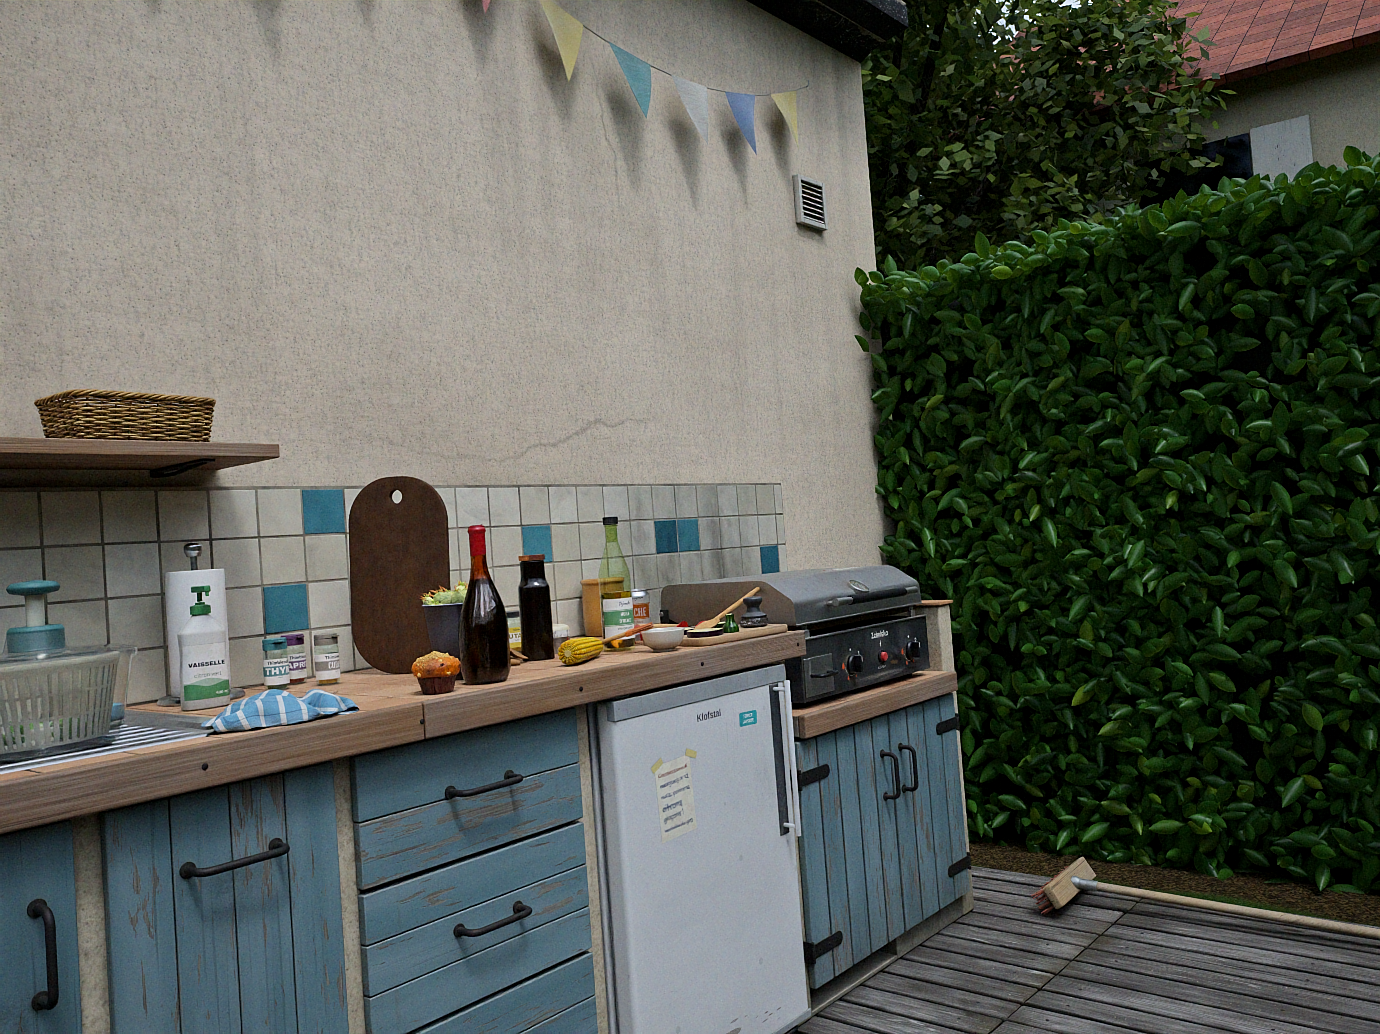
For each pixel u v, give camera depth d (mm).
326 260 2396
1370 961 2642
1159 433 3427
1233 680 3401
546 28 2965
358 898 1668
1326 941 2777
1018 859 3659
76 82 2029
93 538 1962
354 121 2479
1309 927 2802
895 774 2787
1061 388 3651
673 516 3166
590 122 3069
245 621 2164
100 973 1393
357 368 2435
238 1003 1502
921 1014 2520
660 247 3258
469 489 2610
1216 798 3380
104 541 1976
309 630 2268
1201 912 3048
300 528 2269
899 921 2820
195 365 2156
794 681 2635
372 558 2218
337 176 2434
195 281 2170
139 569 2018
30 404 1928
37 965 1322
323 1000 1597
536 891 1914
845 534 3915
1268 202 3241
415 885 1729
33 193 1959
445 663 1809
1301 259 3173
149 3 2144
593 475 2971
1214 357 3360
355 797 1667
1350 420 3131
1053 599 3665
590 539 2904
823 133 4008
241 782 1528
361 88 2500
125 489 2012
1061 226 3720
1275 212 3296
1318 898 3113
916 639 3052
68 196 2003
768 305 3660
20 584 1515
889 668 2929
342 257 2427
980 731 3892
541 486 2787
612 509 2976
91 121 2044
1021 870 3542
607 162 3109
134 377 2066
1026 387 3696
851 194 4127
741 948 2275
